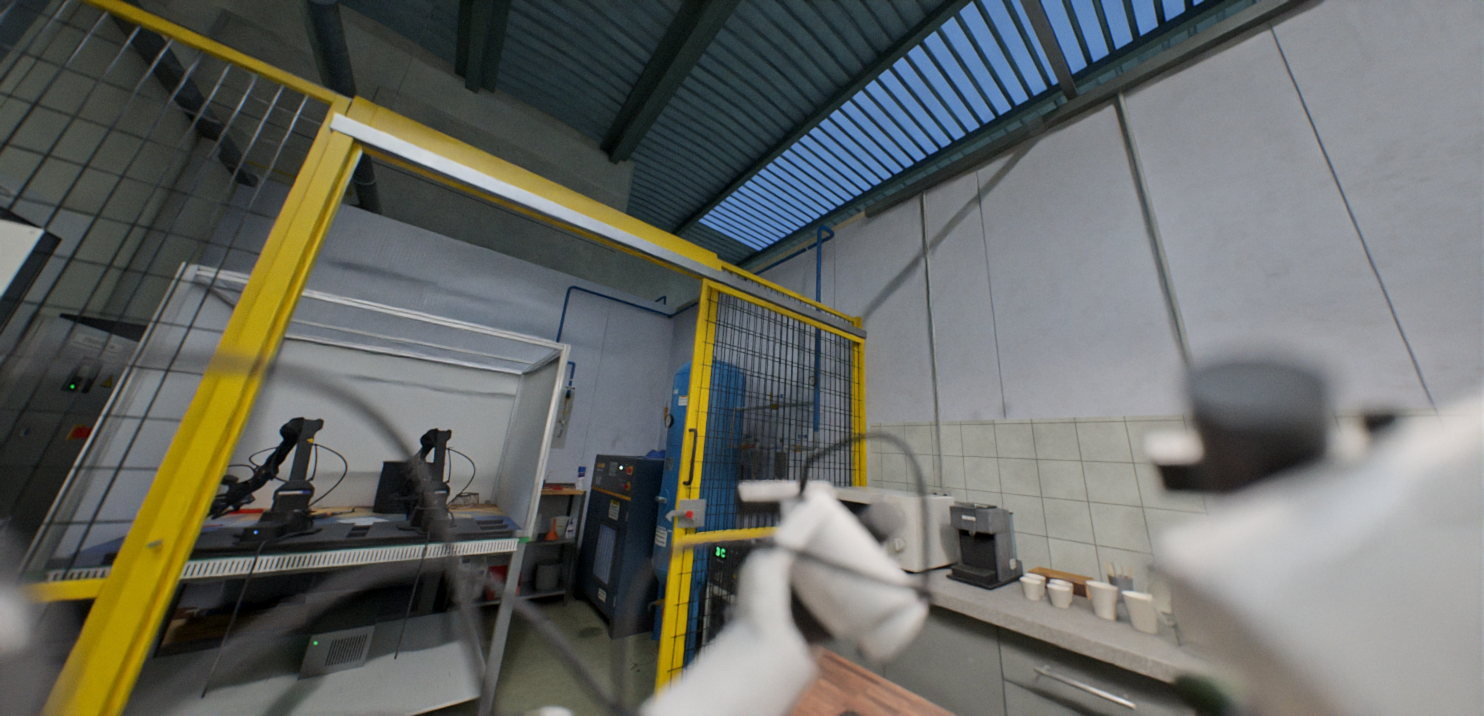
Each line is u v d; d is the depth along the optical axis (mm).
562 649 268
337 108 1073
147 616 755
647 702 2047
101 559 1182
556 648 268
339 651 1751
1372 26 1223
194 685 136
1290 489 113
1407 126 1134
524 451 2347
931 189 2344
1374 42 1213
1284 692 98
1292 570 95
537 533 3240
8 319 1312
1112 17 5155
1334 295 1165
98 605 730
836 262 2831
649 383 4424
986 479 1763
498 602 2917
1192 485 217
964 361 1963
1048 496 1577
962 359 1973
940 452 1931
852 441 427
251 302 914
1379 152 1161
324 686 1637
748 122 7207
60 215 1377
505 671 2238
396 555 1508
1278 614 91
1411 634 81
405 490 1945
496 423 2786
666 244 1670
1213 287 1359
